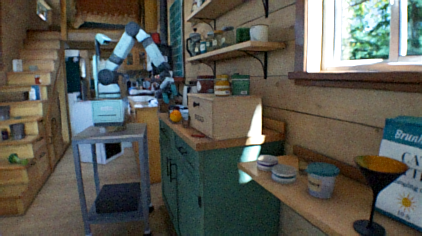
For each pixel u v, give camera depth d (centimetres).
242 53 136.1
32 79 304.8
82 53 541.1
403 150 52.0
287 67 111.4
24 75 300.1
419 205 48.1
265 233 122.1
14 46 318.5
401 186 52.4
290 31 107.4
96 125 153.9
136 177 277.1
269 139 112.2
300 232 109.1
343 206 63.0
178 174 144.9
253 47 109.1
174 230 178.7
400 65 70.3
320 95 93.9
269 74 125.1
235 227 114.0
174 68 314.8
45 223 179.5
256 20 132.7
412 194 49.8
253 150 110.9
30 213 191.9
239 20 150.9
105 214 161.3
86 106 307.5
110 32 421.1
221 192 107.8
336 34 97.7
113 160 334.9
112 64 153.4
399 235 48.1
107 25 411.2
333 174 65.5
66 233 169.1
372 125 73.5
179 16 274.0
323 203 65.3
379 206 58.2
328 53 99.0
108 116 153.9
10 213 185.0
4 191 191.1
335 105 87.3
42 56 347.4
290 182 79.0
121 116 155.8
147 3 423.4
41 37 379.3
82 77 487.3
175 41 299.8
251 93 143.4
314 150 98.8
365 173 48.5
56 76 345.4
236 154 107.7
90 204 214.0
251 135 109.2
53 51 352.5
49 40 367.3
